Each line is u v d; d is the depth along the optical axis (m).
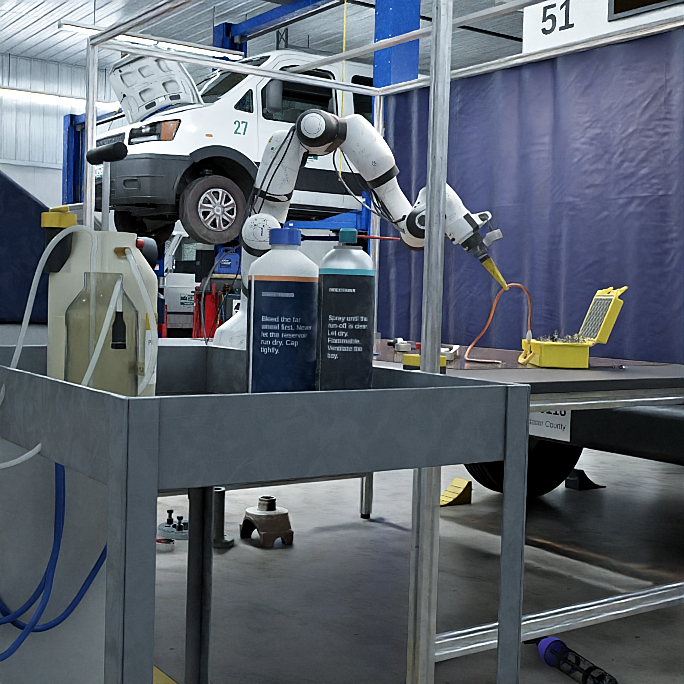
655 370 2.805
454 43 14.996
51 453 0.931
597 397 2.415
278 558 3.664
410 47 10.599
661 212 3.230
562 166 3.546
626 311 3.331
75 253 1.267
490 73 3.836
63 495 1.780
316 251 20.105
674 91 3.182
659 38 3.229
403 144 4.267
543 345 2.749
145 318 1.281
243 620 2.959
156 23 14.358
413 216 2.815
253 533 4.034
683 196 3.146
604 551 3.916
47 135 17.007
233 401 0.839
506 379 2.320
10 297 1.741
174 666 2.580
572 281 3.495
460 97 3.963
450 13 2.078
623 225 3.337
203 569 1.608
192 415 0.819
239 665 2.600
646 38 3.264
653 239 3.246
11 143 16.680
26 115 16.792
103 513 1.866
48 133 17.012
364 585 3.355
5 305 1.737
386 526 4.229
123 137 10.557
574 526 4.338
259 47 15.604
